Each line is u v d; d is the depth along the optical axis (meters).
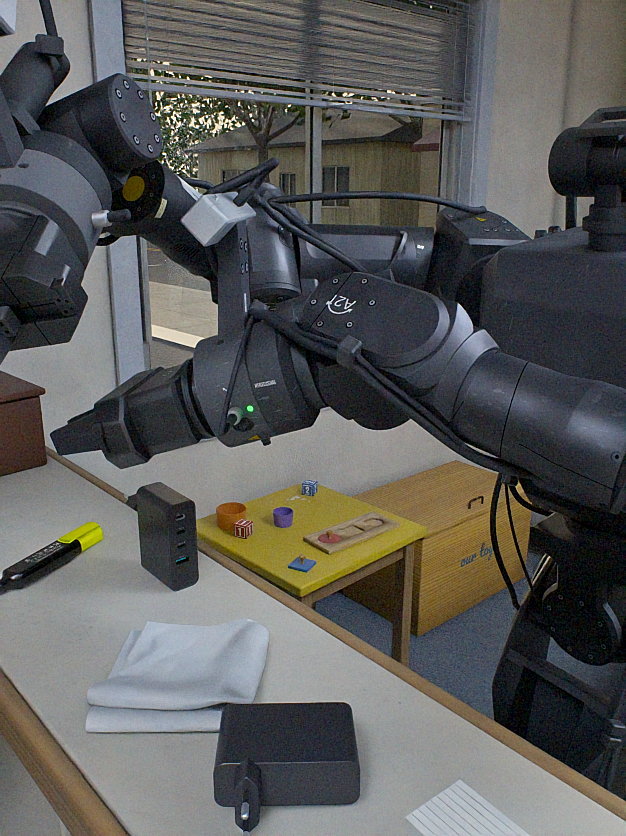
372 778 0.456
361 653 0.583
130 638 0.593
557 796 0.443
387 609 2.546
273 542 2.023
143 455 0.551
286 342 0.531
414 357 0.464
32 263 0.426
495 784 0.452
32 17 1.625
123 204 0.647
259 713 0.468
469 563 2.560
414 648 2.398
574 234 0.809
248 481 2.345
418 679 0.548
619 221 0.686
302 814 0.430
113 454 0.542
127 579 0.689
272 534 2.070
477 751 0.479
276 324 0.522
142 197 0.640
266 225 0.762
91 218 0.503
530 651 0.941
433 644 2.419
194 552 0.672
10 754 0.933
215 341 0.551
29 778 0.895
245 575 0.697
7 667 0.562
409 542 2.069
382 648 2.397
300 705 0.476
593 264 0.690
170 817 0.428
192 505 0.658
